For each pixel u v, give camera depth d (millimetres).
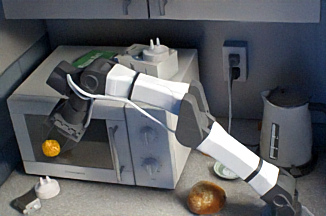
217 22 1689
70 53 1756
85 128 1439
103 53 1632
